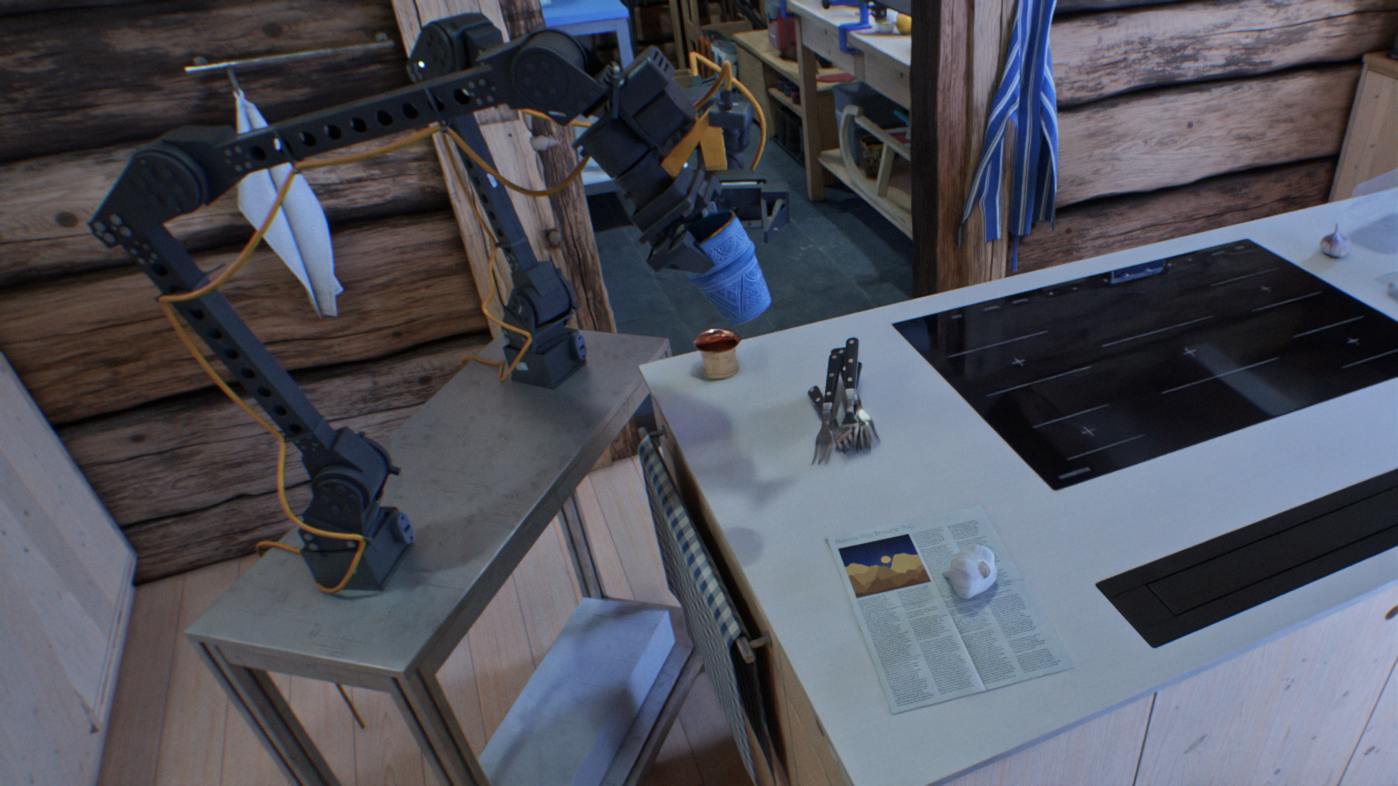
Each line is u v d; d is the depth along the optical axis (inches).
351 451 45.76
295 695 86.44
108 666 83.00
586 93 35.49
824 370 60.96
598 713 72.55
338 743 82.29
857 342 56.94
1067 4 107.89
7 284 80.51
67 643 77.46
